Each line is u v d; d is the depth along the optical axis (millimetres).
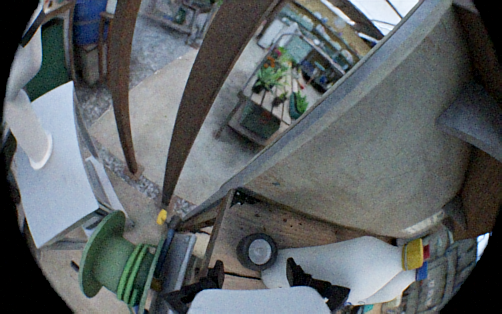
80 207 176
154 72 1389
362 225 310
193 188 1034
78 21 380
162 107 1238
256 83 1044
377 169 159
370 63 123
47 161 136
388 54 102
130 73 1199
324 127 137
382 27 3759
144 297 135
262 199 395
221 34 165
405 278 87
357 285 83
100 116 836
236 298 75
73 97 277
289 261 143
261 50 3461
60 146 188
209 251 200
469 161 95
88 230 374
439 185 158
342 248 133
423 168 140
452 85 61
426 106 89
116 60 277
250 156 1491
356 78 137
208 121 1448
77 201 176
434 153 118
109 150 789
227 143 1429
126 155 650
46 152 138
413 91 87
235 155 1403
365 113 116
